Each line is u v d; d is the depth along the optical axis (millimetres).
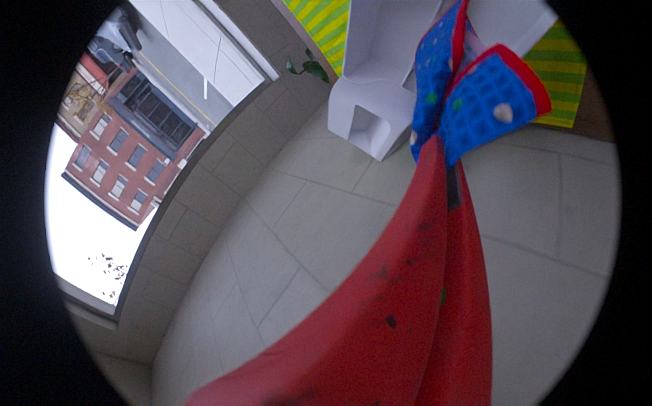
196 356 381
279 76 772
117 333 413
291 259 403
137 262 565
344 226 370
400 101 198
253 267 473
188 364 377
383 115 198
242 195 843
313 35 339
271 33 680
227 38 608
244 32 580
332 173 508
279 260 425
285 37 732
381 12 145
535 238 148
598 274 63
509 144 233
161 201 628
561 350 60
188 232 692
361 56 200
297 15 298
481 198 229
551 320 88
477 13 87
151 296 578
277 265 419
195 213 702
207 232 757
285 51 763
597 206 89
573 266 94
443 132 64
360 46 178
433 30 94
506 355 103
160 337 603
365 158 460
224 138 717
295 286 348
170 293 651
